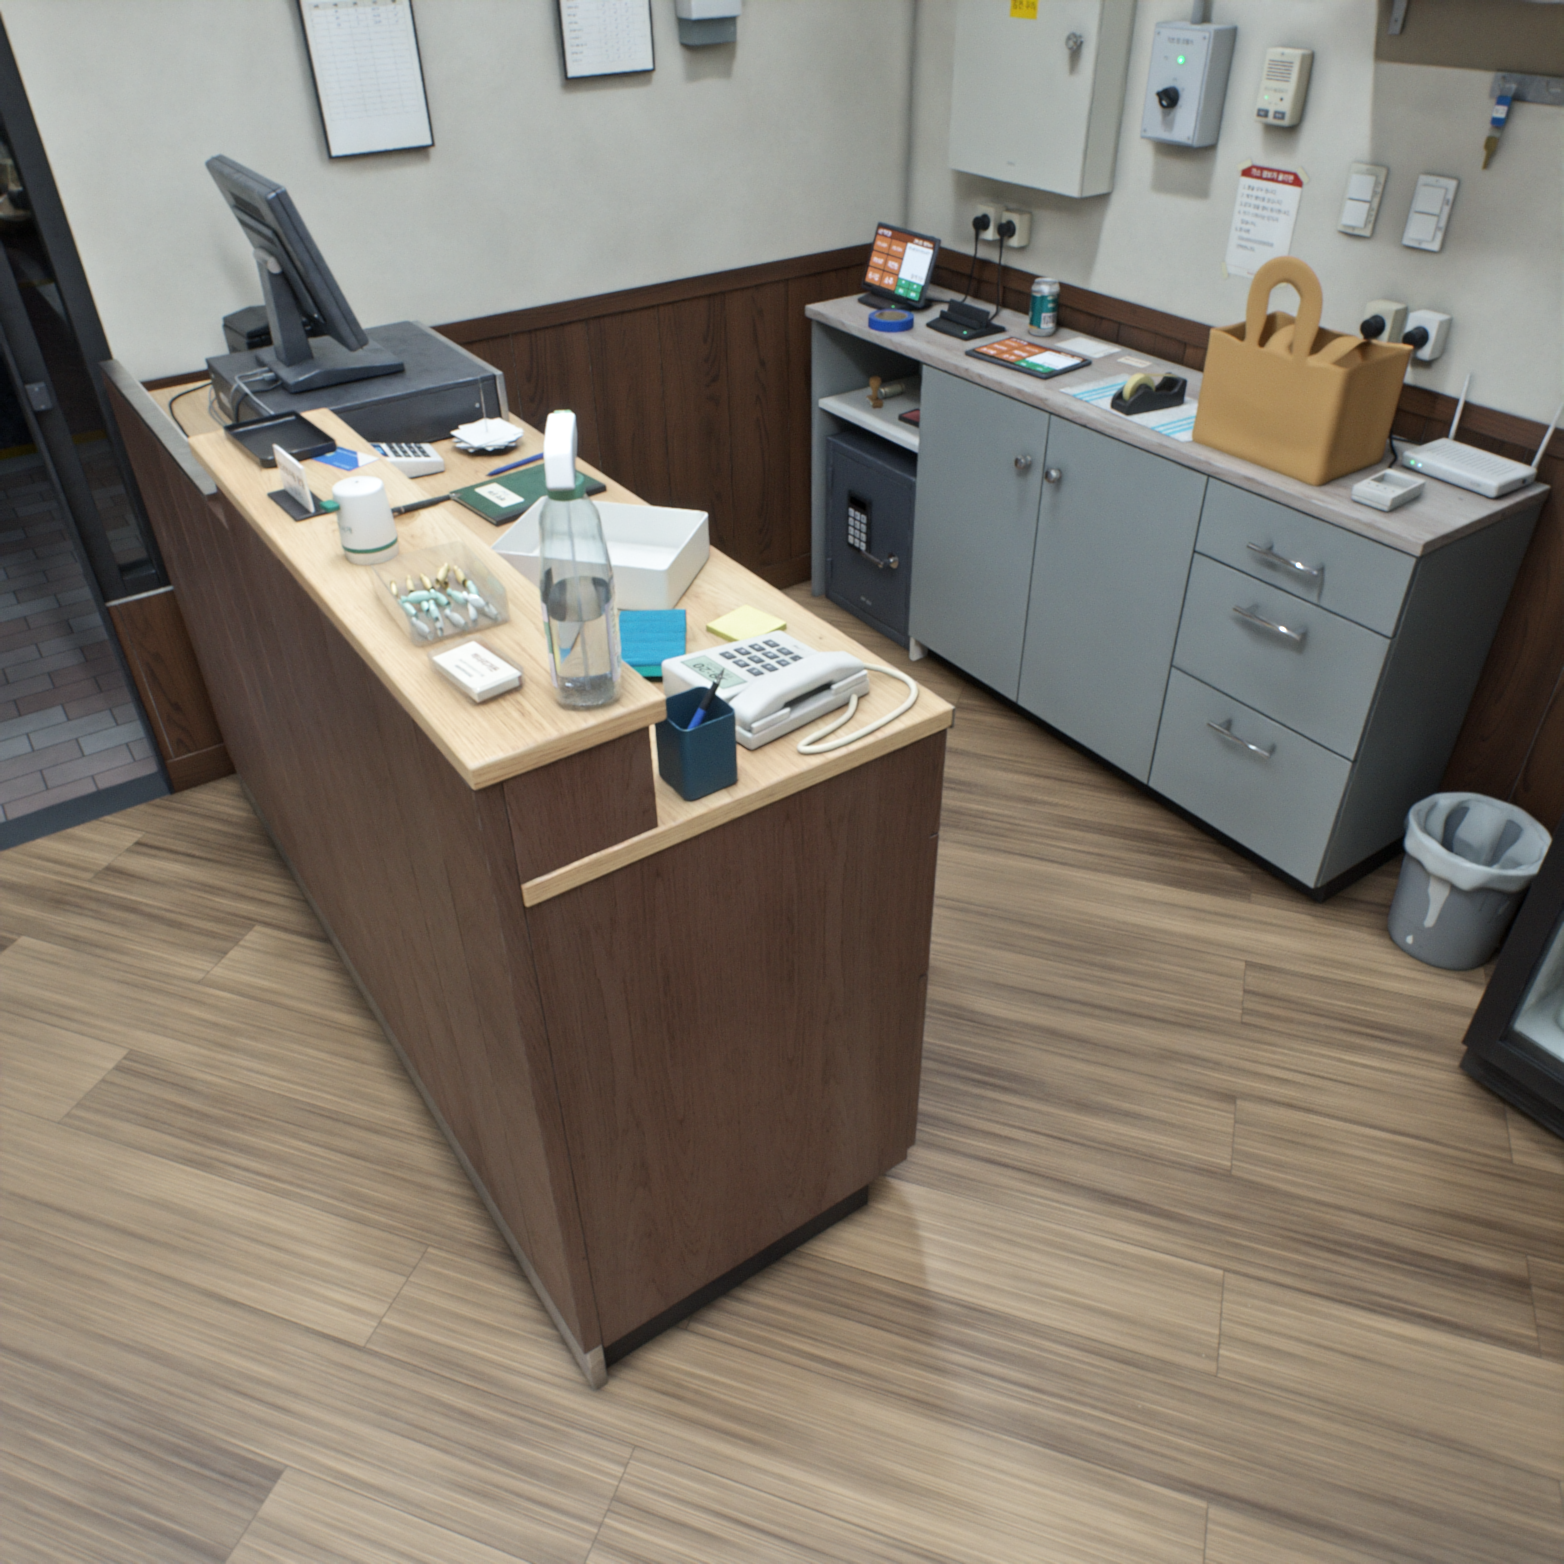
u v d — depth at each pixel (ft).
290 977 8.169
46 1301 6.329
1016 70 9.170
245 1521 5.469
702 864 4.577
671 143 9.615
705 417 10.995
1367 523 7.064
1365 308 7.996
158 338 8.245
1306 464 7.449
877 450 11.059
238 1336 6.164
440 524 5.162
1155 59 8.343
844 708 4.956
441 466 6.929
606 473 10.693
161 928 8.568
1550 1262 6.391
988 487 9.588
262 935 8.497
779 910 4.967
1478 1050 7.010
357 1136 7.132
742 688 4.814
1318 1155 6.938
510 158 8.982
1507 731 8.202
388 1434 5.766
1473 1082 7.336
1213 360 7.730
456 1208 6.738
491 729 3.920
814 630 5.467
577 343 9.969
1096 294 9.716
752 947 4.982
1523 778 8.223
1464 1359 5.984
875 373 11.410
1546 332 7.165
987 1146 7.017
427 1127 7.176
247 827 9.466
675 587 5.614
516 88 8.777
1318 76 7.731
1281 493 7.459
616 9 8.835
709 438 11.126
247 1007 7.958
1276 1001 7.878
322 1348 6.107
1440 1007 7.818
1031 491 9.216
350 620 4.507
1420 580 7.048
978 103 9.575
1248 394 7.611
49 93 7.311
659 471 10.991
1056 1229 6.584
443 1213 6.714
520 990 4.354
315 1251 6.539
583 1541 5.385
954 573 10.295
